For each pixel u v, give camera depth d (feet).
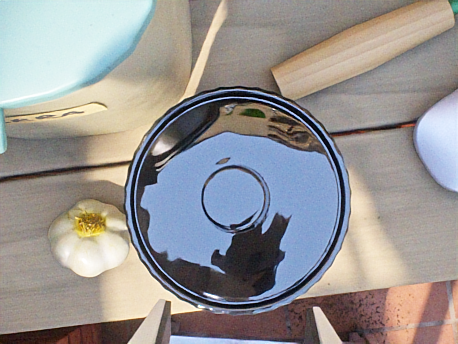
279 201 1.030
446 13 1.324
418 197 1.403
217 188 0.960
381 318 4.158
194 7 1.454
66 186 1.454
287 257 1.027
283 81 1.352
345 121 1.421
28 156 1.463
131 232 1.058
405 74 1.417
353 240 1.407
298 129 1.043
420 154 1.373
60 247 1.319
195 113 1.055
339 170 1.047
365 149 1.415
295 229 1.027
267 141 1.038
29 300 1.448
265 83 1.436
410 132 1.410
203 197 0.960
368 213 1.408
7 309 1.450
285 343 3.735
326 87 1.381
